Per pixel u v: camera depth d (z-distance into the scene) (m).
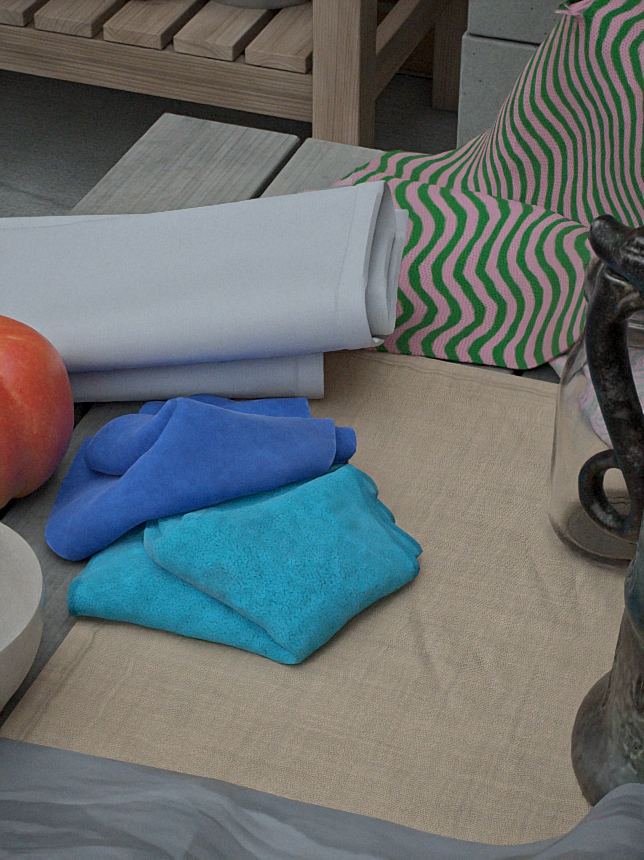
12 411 0.753
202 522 0.715
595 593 0.751
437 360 0.882
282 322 0.798
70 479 0.807
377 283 0.813
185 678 0.712
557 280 0.882
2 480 0.760
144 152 1.048
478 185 0.990
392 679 0.711
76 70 1.986
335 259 0.817
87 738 0.687
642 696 0.627
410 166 1.033
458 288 0.923
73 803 0.646
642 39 0.842
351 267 0.804
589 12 0.864
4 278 0.873
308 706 0.700
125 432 0.784
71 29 1.960
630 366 0.641
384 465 0.817
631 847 0.596
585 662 0.719
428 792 0.666
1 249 0.887
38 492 0.805
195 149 1.051
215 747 0.683
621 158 0.860
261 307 0.801
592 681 0.711
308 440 0.762
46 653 0.725
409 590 0.752
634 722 0.635
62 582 0.758
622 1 0.862
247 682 0.710
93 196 1.009
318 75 1.872
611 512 0.670
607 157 0.875
